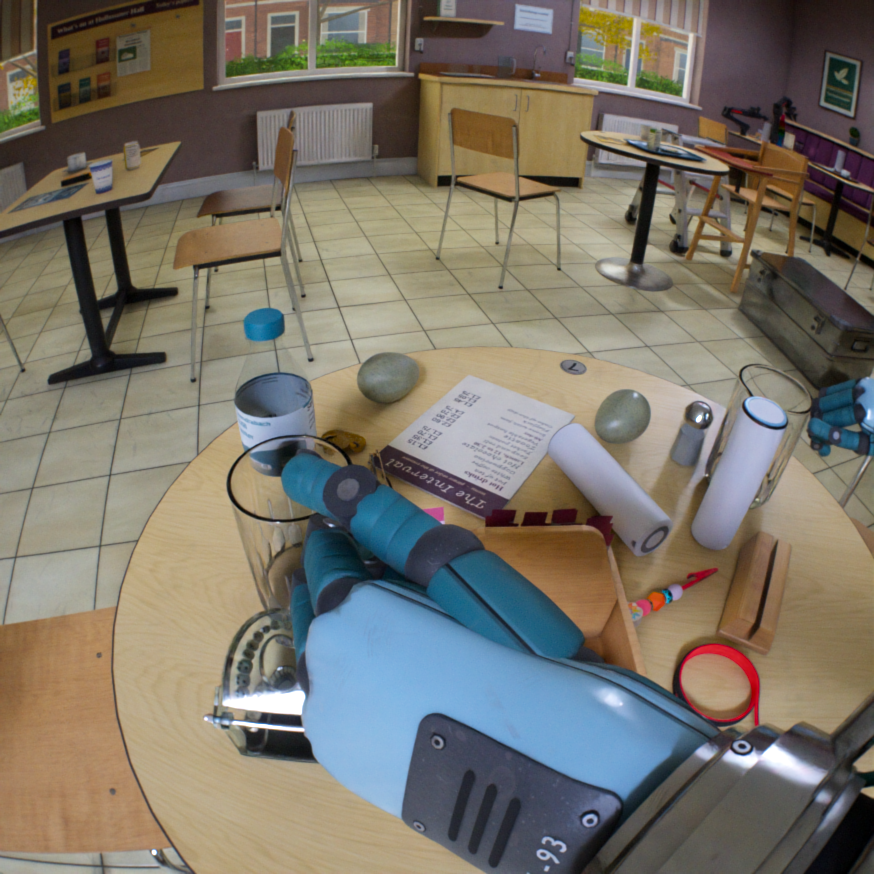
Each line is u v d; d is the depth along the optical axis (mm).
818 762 61
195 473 595
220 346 2244
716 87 4681
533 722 89
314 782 353
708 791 66
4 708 593
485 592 111
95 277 2860
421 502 581
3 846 424
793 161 2688
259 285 2707
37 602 1230
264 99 3810
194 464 606
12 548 1354
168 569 492
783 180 2638
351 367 767
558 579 398
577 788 78
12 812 471
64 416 1849
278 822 325
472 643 103
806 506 591
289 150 1788
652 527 503
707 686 419
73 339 2295
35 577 1291
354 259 2979
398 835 326
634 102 4636
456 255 3073
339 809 339
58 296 2680
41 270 3021
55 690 639
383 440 653
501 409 703
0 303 2662
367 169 4431
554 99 3972
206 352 2206
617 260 3150
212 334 2321
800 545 543
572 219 3778
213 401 1951
